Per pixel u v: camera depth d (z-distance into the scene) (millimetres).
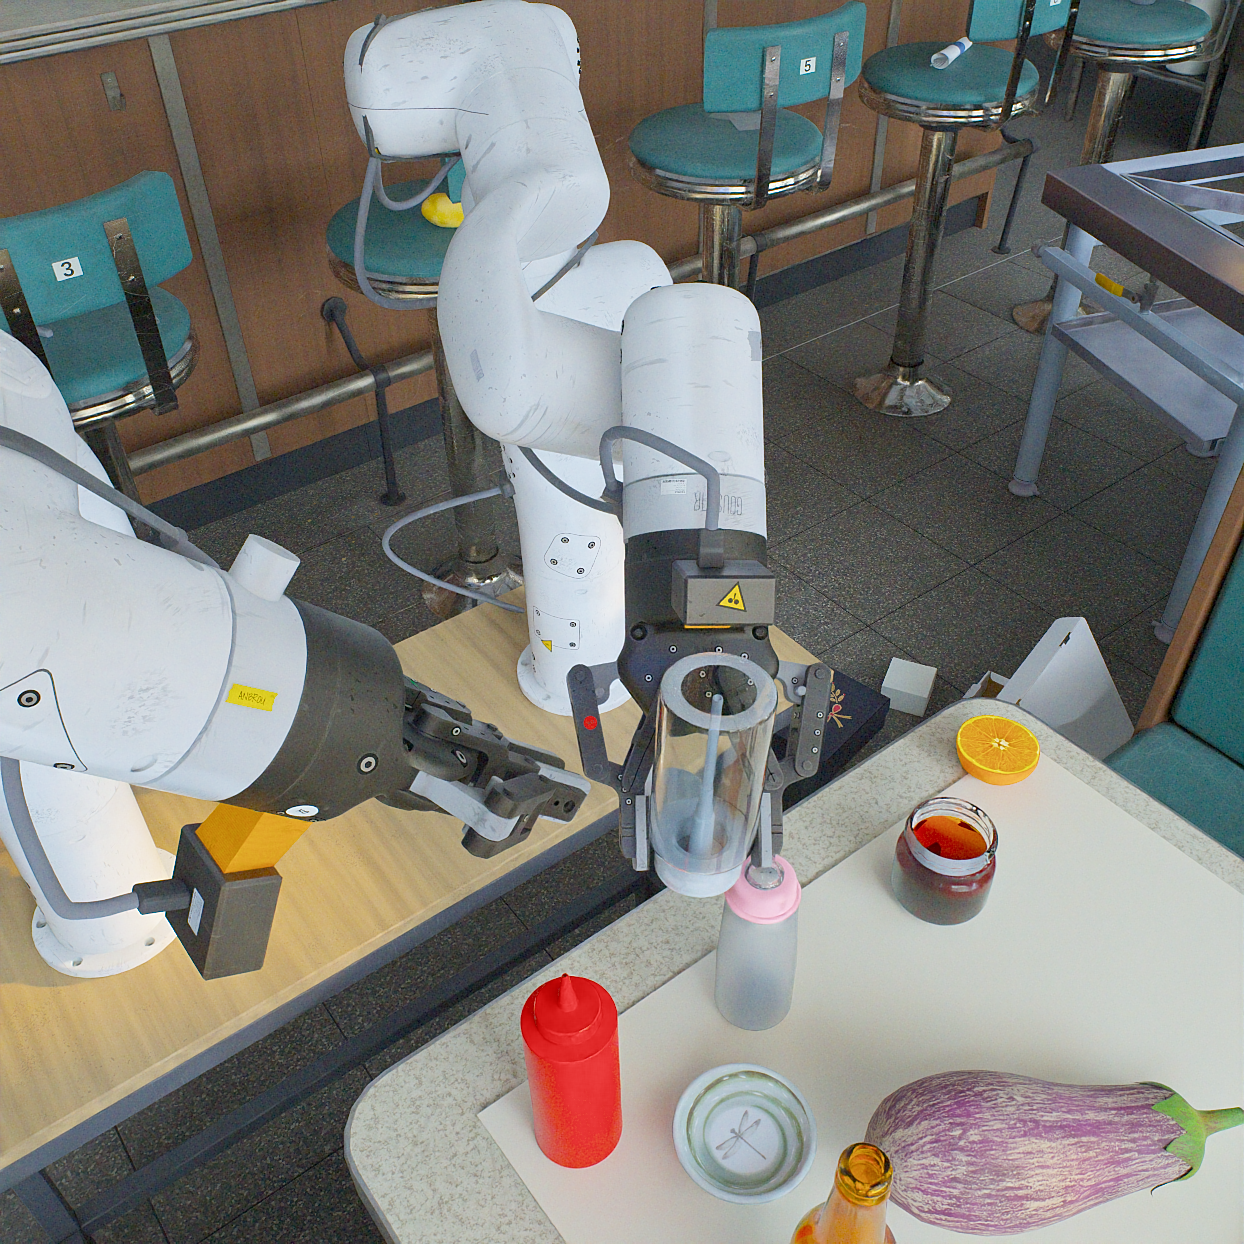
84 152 2097
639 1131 831
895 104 2468
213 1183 1564
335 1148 1597
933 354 3188
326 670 405
